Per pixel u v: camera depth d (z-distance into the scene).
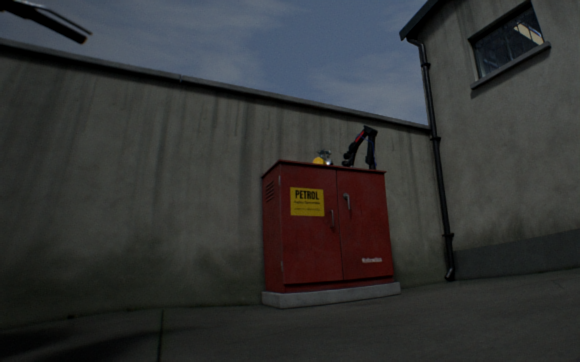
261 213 2.608
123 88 2.079
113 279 1.724
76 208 1.700
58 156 1.708
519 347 0.747
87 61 1.911
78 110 1.840
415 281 3.393
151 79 2.248
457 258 3.610
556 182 2.882
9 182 1.545
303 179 2.459
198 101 2.494
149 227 1.976
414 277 3.401
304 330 1.249
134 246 1.868
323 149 3.044
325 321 1.482
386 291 2.597
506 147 3.330
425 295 2.383
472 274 3.428
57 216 1.630
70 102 1.821
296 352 0.878
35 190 1.600
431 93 4.208
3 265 1.450
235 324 1.360
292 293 2.122
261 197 2.649
